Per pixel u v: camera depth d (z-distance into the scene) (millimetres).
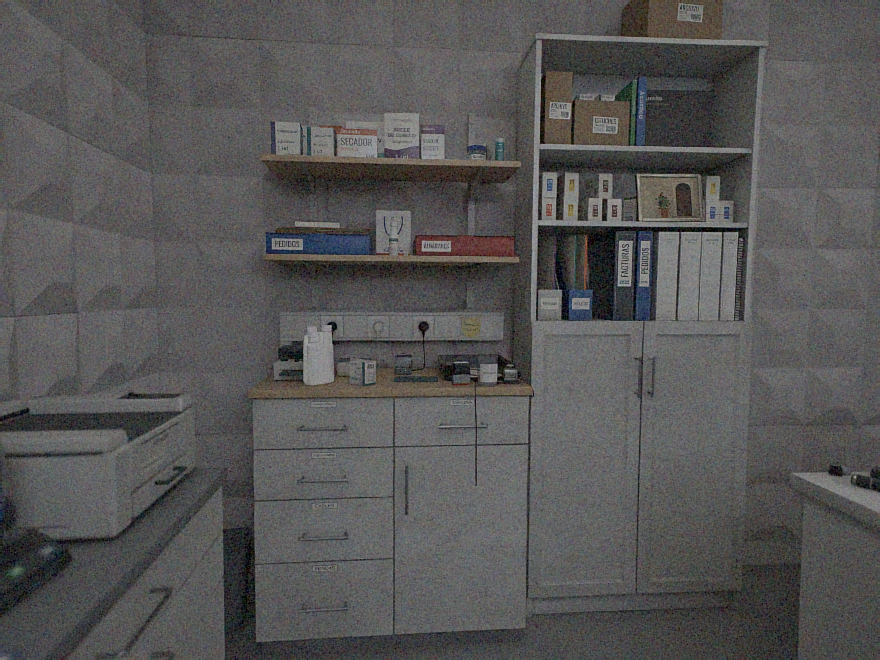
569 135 1857
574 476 1901
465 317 2062
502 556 1720
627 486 1913
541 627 1884
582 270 1907
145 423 1060
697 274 1905
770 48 2163
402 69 2037
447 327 2063
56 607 709
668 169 2123
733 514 1955
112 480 880
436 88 2032
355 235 1775
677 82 2101
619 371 1887
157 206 1979
